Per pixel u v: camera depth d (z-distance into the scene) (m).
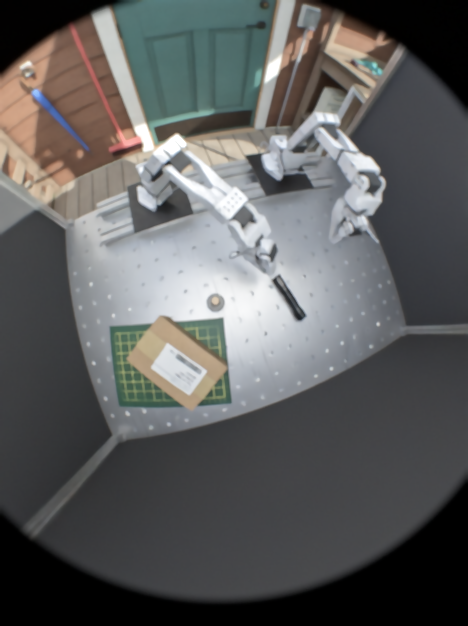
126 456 0.348
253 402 0.461
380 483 0.123
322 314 0.494
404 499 0.085
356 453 0.191
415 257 0.406
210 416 0.454
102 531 0.130
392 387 0.291
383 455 0.161
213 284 0.499
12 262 0.285
